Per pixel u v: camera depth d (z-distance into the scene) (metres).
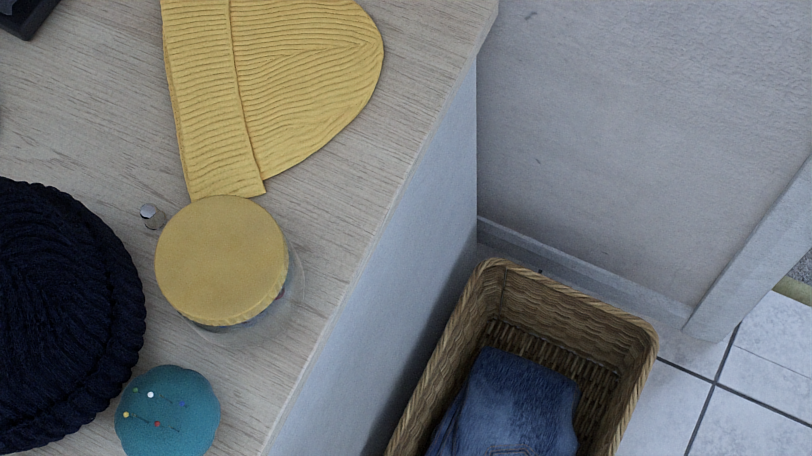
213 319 0.722
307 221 0.834
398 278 1.062
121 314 0.746
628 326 1.341
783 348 1.523
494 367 1.454
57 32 0.910
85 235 0.750
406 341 1.268
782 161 0.989
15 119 0.883
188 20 0.879
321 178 0.846
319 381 0.922
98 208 0.850
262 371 0.795
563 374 1.528
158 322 0.813
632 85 0.991
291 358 0.797
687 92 0.956
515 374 1.443
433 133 0.869
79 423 0.752
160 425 0.732
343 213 0.834
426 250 1.143
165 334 0.810
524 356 1.540
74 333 0.698
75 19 0.913
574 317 1.401
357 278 0.829
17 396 0.695
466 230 1.348
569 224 1.396
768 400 1.499
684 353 1.531
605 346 1.443
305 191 0.843
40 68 0.898
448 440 1.398
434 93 0.865
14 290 0.657
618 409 1.358
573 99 1.071
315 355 0.805
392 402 1.364
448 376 1.434
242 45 0.870
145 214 0.819
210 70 0.861
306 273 0.819
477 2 0.892
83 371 0.725
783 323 1.536
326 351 0.899
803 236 1.087
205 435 0.745
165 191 0.851
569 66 1.014
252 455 0.773
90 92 0.887
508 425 1.383
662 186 1.159
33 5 0.894
